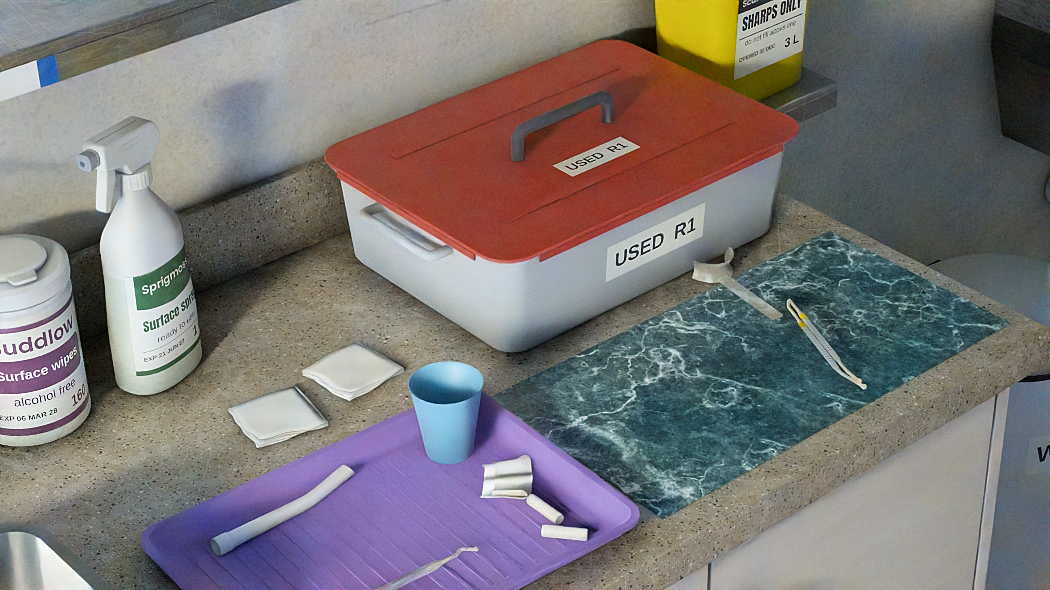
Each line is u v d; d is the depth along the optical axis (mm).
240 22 1983
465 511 1752
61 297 1805
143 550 1722
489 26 2197
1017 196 3019
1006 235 3043
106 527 1749
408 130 2093
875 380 1907
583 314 1990
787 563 1910
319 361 1946
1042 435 2655
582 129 2086
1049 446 2667
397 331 1997
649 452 1820
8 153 1874
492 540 1718
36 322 1787
